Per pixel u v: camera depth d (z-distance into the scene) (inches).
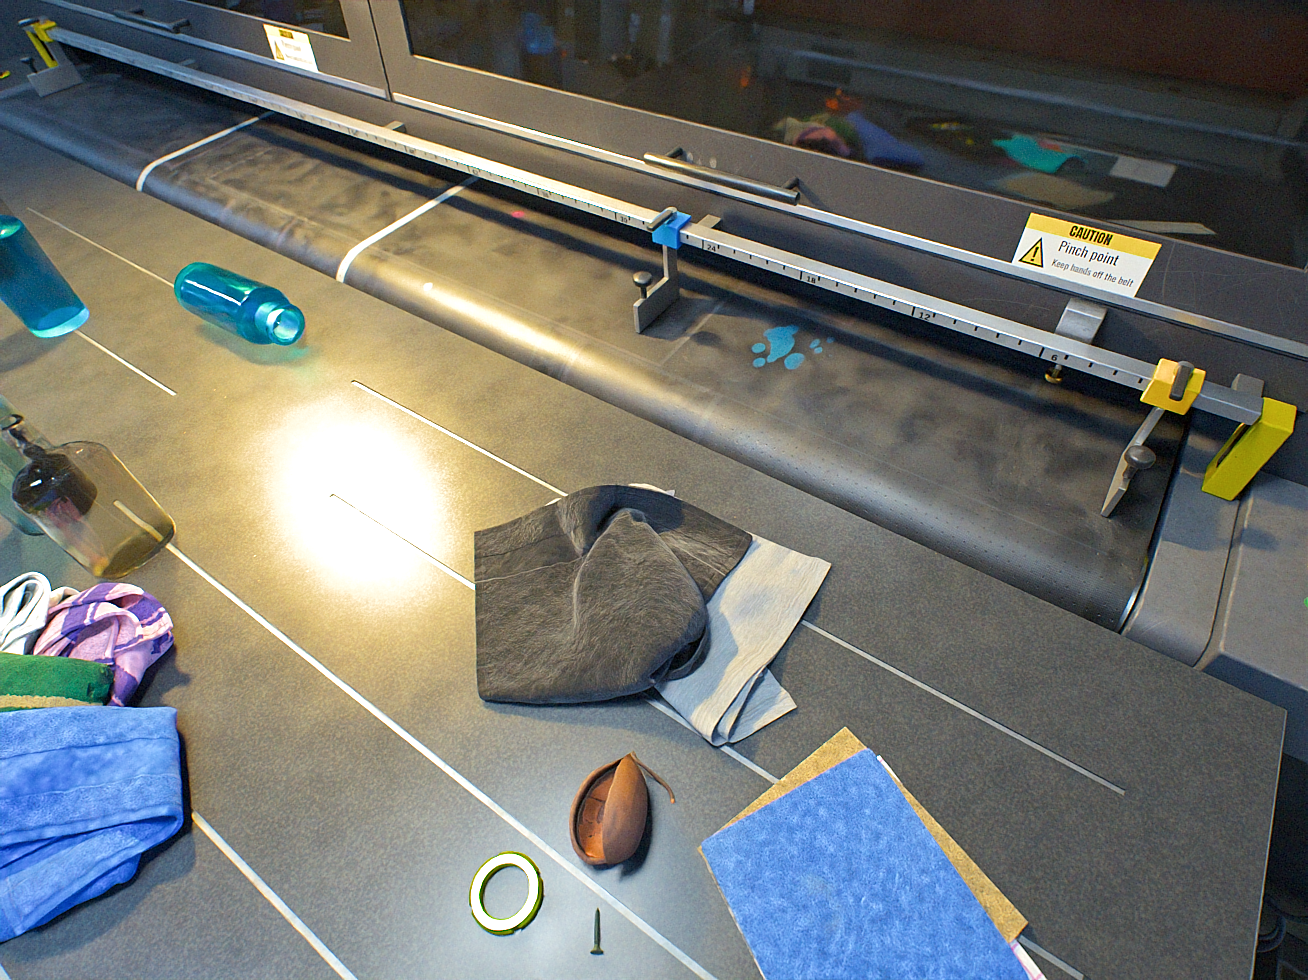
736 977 21.41
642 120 39.45
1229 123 55.97
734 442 36.95
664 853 23.72
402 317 44.22
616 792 22.84
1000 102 60.42
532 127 44.21
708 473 34.64
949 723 26.12
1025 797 24.34
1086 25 51.04
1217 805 23.89
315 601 30.86
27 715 25.14
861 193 34.81
